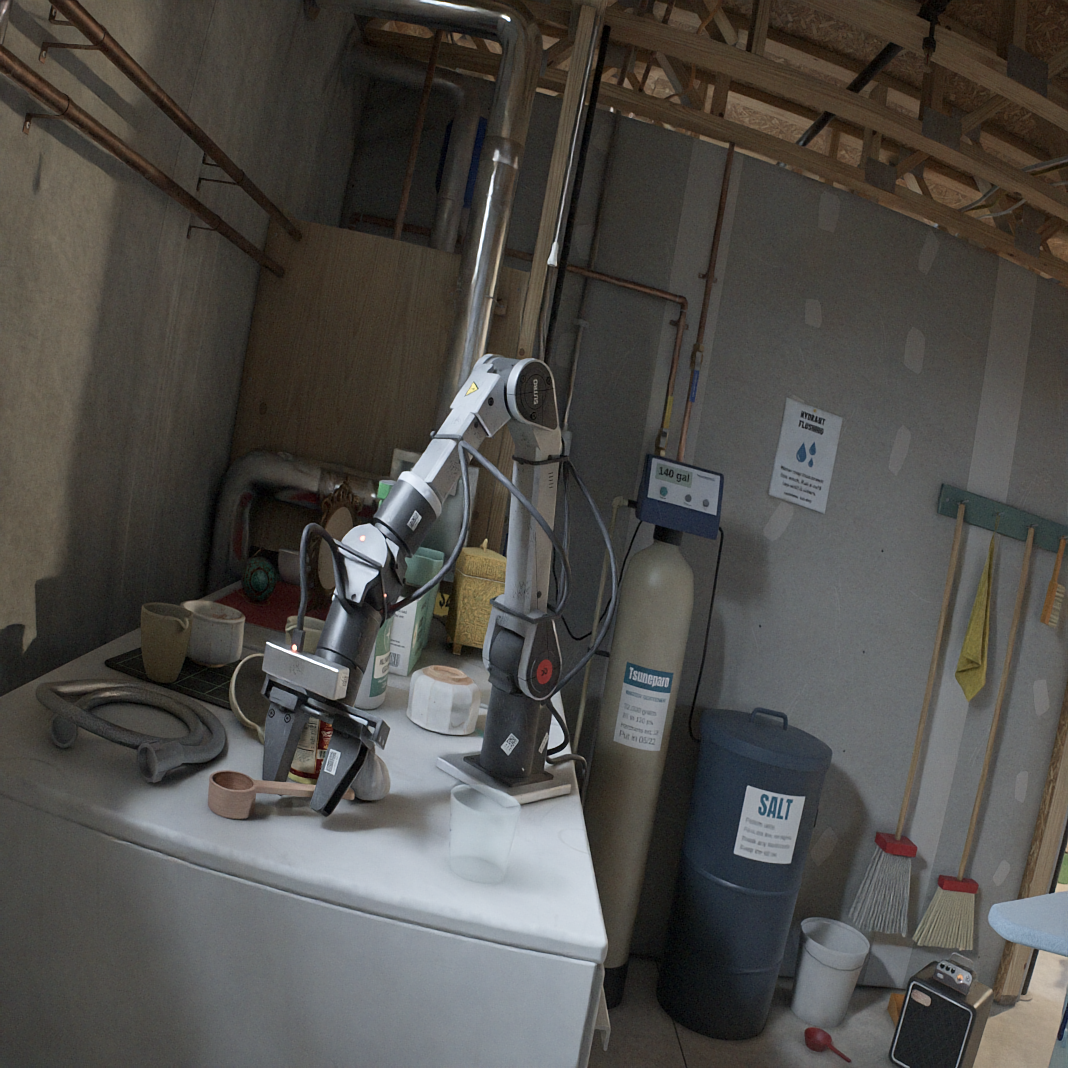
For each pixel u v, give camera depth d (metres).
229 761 0.952
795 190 2.901
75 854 0.742
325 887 0.774
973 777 3.199
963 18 2.281
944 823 3.203
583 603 2.959
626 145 2.822
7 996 0.745
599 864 2.679
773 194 2.894
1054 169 2.275
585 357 2.879
